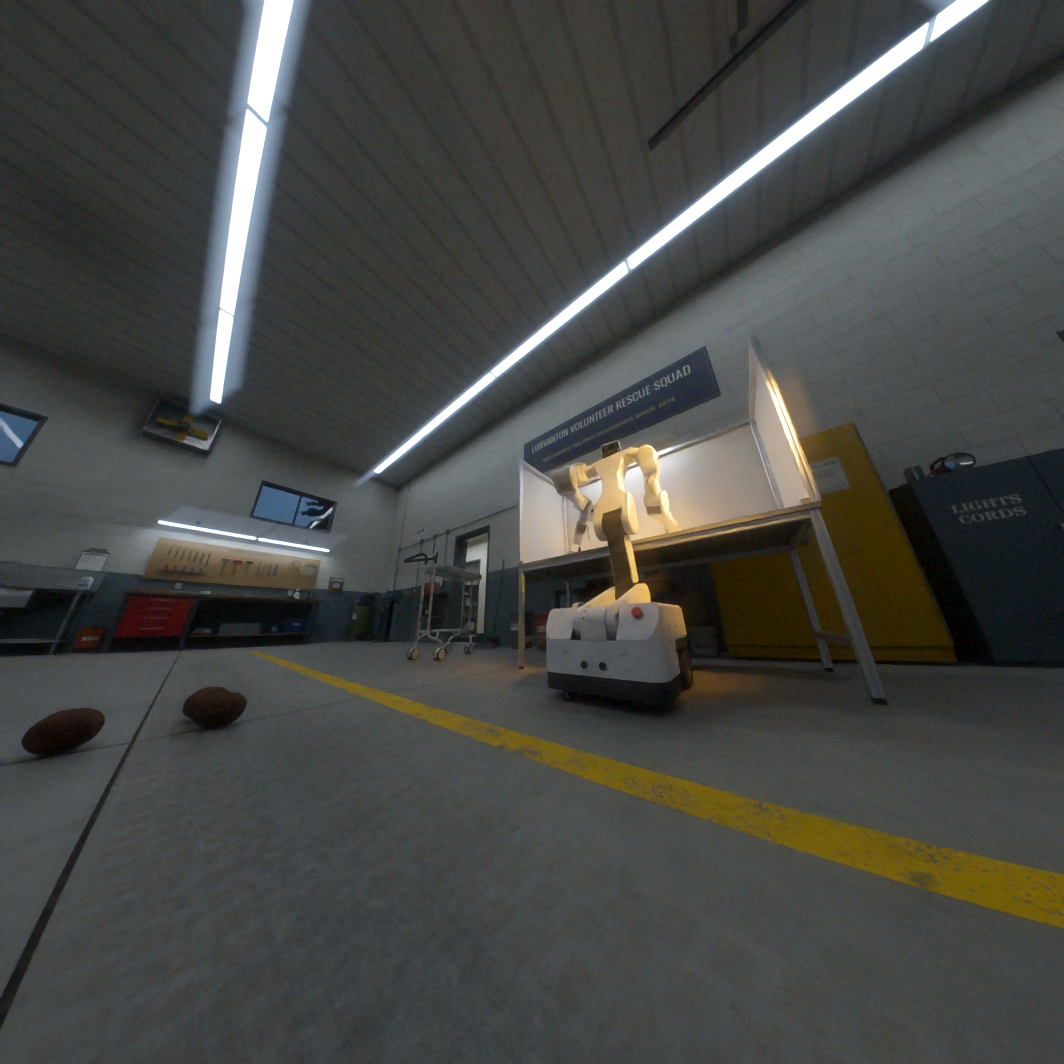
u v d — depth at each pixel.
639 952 0.235
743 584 1.978
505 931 0.256
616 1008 0.199
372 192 2.543
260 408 5.050
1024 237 1.789
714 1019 0.189
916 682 1.088
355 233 2.818
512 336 3.937
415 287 3.314
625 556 1.400
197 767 0.572
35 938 0.243
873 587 1.577
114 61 1.803
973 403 1.790
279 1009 0.198
